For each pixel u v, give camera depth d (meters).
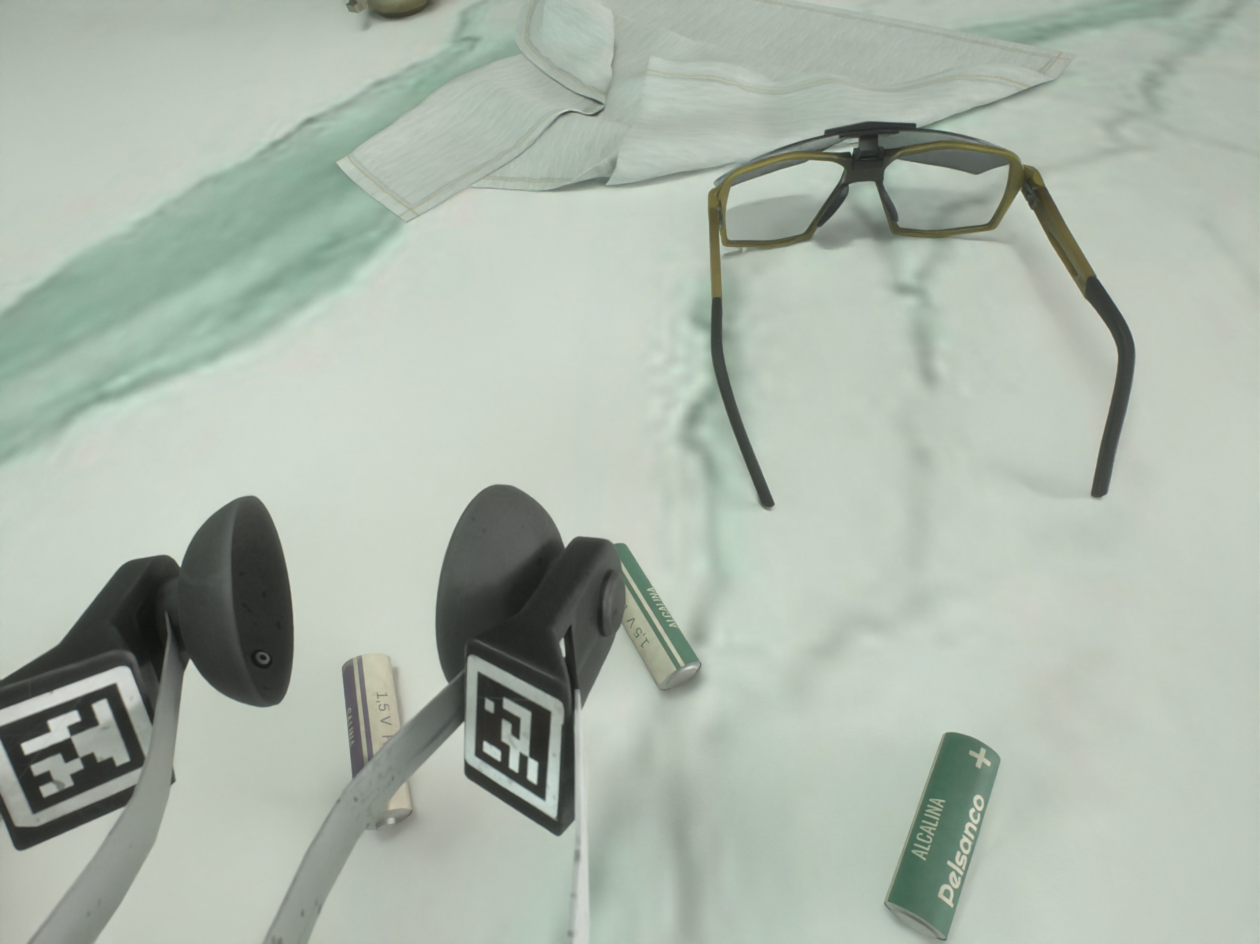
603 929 0.183
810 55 0.451
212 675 0.119
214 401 0.313
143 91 0.511
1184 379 0.272
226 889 0.197
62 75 0.541
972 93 0.388
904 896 0.170
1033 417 0.268
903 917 0.172
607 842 0.195
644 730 0.212
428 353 0.319
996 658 0.215
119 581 0.120
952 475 0.256
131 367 0.332
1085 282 0.267
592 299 0.331
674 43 0.466
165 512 0.278
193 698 0.231
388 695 0.214
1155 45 0.423
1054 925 0.175
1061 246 0.280
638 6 0.519
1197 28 0.430
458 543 0.117
